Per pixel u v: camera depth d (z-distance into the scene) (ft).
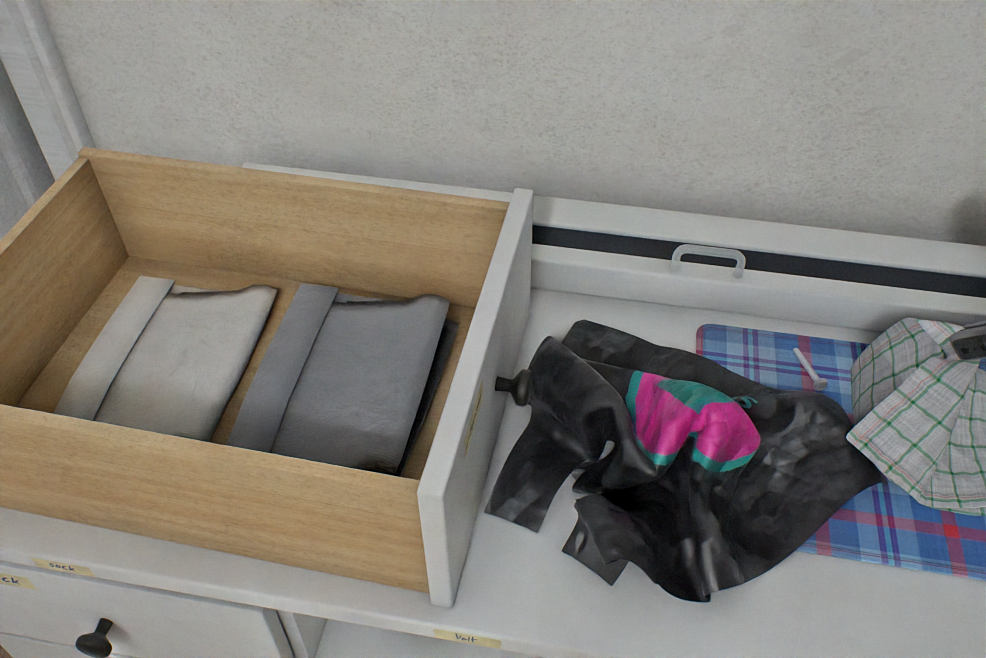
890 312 2.656
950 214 2.887
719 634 2.047
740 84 2.688
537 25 2.668
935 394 2.084
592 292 2.818
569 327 2.739
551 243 2.826
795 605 2.098
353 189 2.499
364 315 2.544
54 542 2.208
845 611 2.088
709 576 1.999
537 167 3.048
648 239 2.841
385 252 2.652
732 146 2.850
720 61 2.646
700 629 2.055
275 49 2.895
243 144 3.210
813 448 2.287
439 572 1.964
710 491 2.108
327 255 2.716
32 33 2.949
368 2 2.714
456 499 1.903
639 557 1.981
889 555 2.182
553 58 2.738
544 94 2.836
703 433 2.096
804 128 2.757
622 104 2.811
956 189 2.816
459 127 2.987
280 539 2.060
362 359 2.431
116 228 2.827
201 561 2.173
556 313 2.781
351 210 2.558
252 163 3.102
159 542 2.209
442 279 2.683
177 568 2.159
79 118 3.224
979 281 2.707
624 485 2.172
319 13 2.771
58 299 2.593
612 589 2.125
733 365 2.619
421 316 2.511
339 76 2.926
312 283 2.822
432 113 2.966
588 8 2.600
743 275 2.710
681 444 2.132
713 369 2.587
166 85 3.080
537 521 2.234
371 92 2.949
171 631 2.416
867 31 2.501
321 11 2.765
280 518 1.984
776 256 2.787
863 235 2.838
